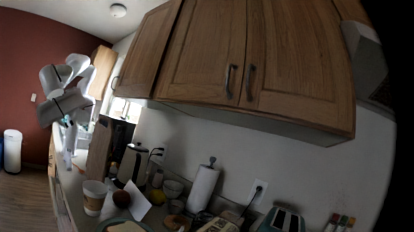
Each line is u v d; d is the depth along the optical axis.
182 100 0.545
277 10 0.296
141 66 0.783
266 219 0.289
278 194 0.479
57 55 1.738
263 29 0.342
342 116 0.162
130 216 0.489
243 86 0.381
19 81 1.384
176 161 0.920
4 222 0.530
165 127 1.041
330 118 0.191
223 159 0.716
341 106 0.165
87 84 0.857
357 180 0.176
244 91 0.377
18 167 1.362
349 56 0.131
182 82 0.560
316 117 0.223
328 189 0.300
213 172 0.600
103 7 1.285
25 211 0.875
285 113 0.287
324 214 0.273
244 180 0.614
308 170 0.403
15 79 1.322
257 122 0.451
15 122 1.449
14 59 1.215
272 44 0.324
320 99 0.217
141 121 1.245
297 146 0.465
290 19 0.265
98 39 2.138
